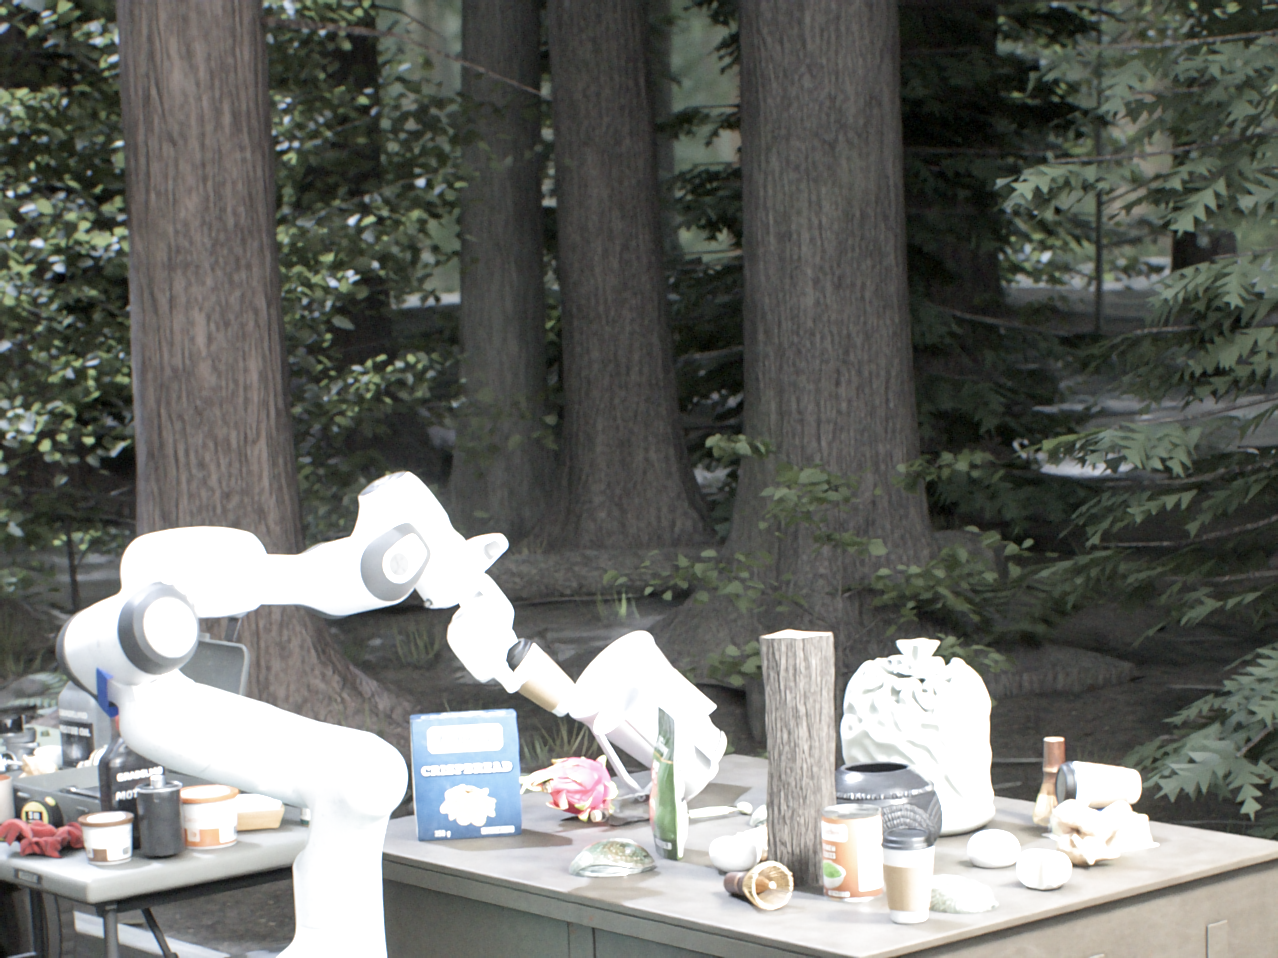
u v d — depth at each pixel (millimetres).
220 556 3997
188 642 3891
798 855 4169
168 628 3867
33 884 5508
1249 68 6941
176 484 10322
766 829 4172
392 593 4176
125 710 3943
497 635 4293
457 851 4482
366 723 10344
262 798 5796
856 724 4470
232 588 4010
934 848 4376
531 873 4320
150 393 10349
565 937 4280
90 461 11696
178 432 10292
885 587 8401
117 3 10218
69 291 12099
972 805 4441
